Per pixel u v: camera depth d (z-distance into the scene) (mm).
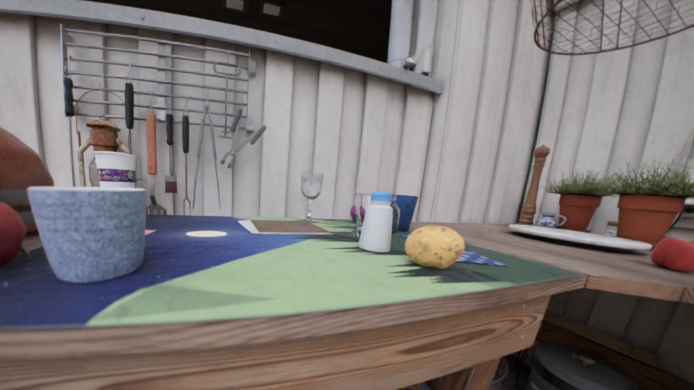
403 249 416
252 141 791
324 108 904
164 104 722
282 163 910
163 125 768
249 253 332
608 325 851
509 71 1011
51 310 149
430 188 1067
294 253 347
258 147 893
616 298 832
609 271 335
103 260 197
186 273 241
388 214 376
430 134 1058
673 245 349
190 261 280
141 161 775
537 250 486
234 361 208
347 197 1044
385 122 1011
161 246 337
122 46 695
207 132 812
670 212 550
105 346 146
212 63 725
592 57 893
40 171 379
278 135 881
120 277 216
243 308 179
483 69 956
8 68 606
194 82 781
